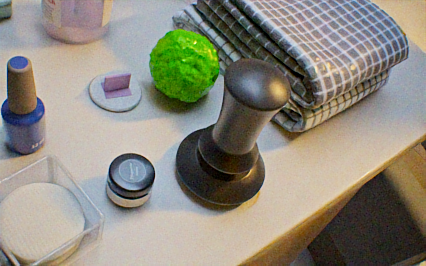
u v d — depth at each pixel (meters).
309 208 0.385
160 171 0.374
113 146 0.378
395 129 0.464
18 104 0.319
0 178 0.339
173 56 0.382
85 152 0.369
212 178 0.357
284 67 0.398
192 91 0.393
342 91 0.395
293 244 0.675
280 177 0.397
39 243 0.295
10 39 0.420
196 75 0.385
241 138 0.328
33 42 0.424
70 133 0.376
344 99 0.429
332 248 0.983
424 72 0.532
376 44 0.425
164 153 0.385
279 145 0.417
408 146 0.456
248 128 0.318
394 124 0.468
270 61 0.402
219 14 0.426
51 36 0.434
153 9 0.488
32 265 0.297
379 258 0.976
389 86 0.501
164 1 0.500
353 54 0.407
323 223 0.713
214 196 0.356
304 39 0.397
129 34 0.458
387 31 0.439
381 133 0.456
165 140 0.393
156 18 0.481
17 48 0.416
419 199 1.096
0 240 0.291
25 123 0.329
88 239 0.328
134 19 0.473
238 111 0.305
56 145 0.367
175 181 0.372
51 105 0.388
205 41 0.394
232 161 0.345
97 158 0.368
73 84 0.406
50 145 0.365
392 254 0.989
